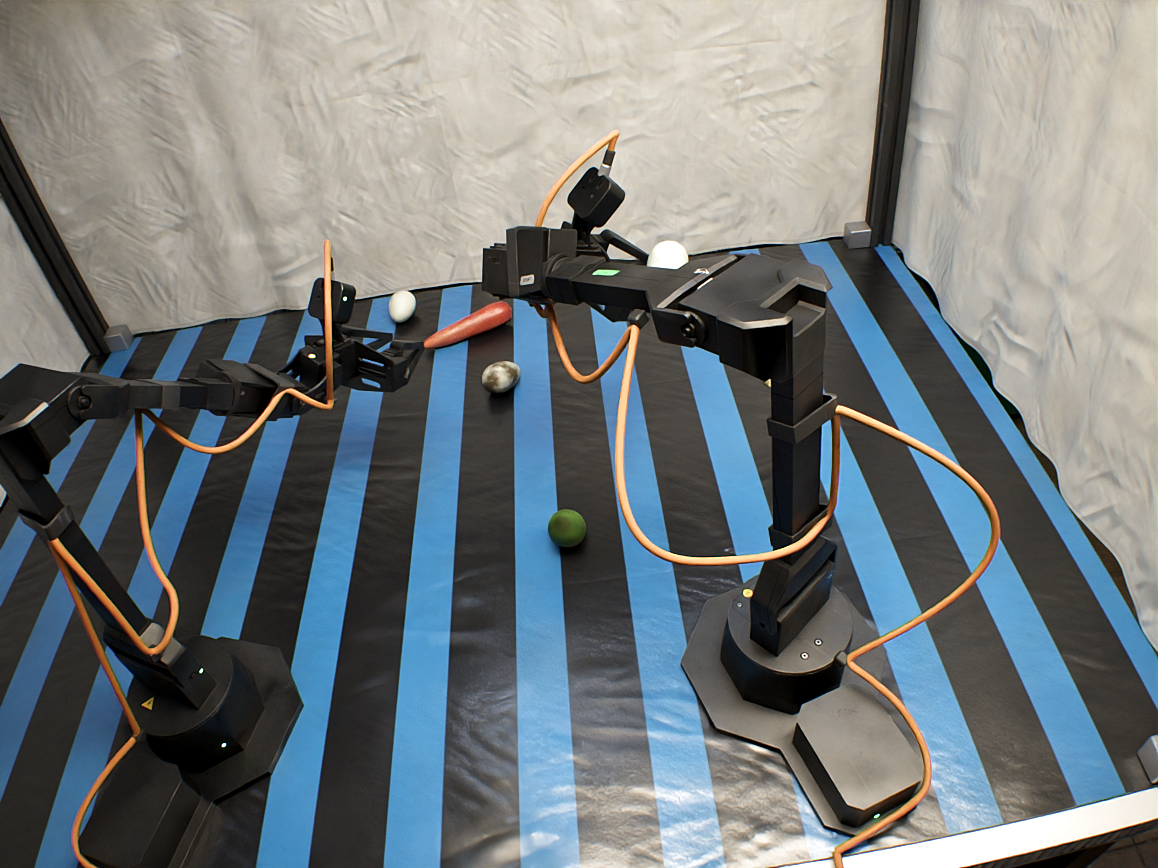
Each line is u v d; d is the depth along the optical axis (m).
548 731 0.797
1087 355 0.871
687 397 1.152
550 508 1.023
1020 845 0.653
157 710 0.760
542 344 1.286
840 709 0.721
